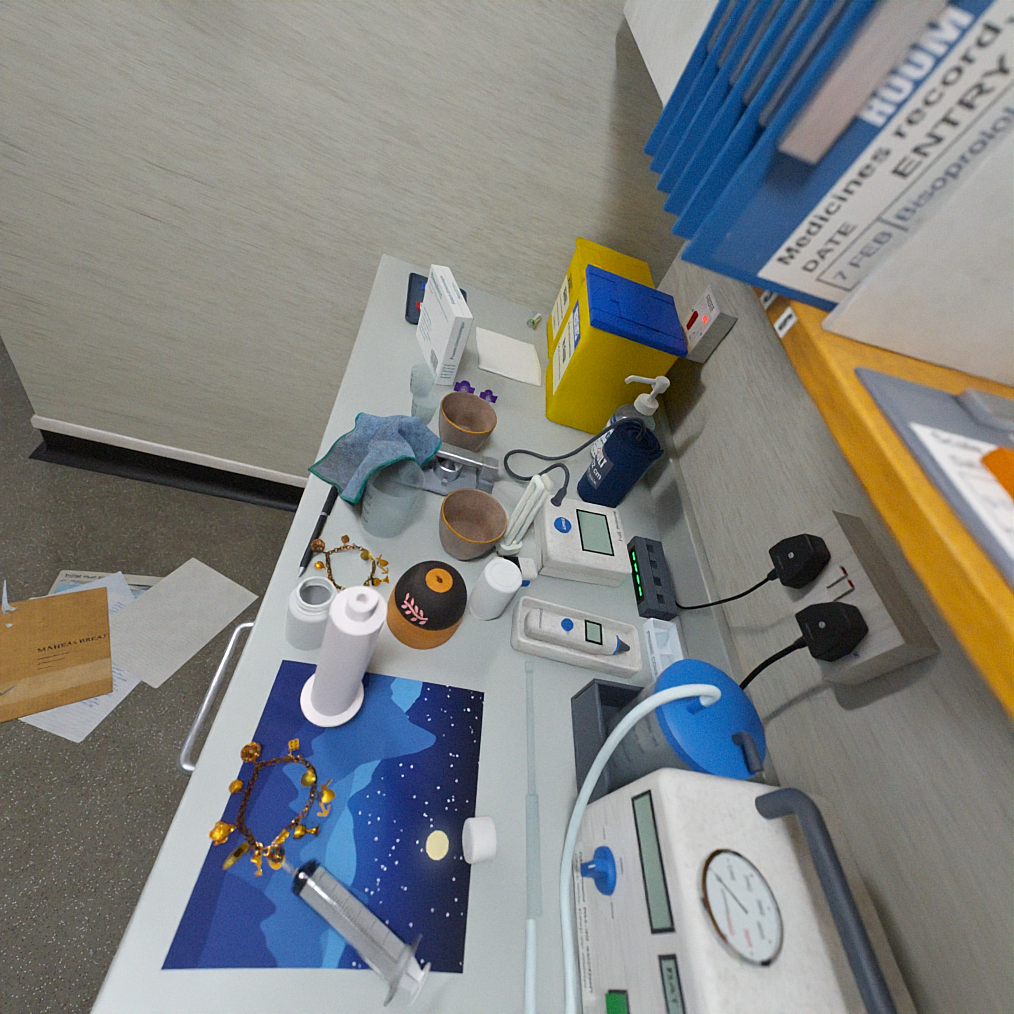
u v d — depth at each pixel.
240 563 1.562
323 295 1.204
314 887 0.447
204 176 1.048
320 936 0.451
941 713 0.474
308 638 0.552
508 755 0.582
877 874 0.499
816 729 0.573
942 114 0.288
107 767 1.206
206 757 0.495
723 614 0.726
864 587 0.516
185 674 1.350
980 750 0.447
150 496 1.601
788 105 0.285
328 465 0.730
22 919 1.056
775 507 0.689
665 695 0.454
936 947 0.454
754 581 0.693
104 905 1.092
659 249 1.122
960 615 0.234
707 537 0.801
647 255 1.130
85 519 1.505
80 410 1.472
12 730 1.200
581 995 0.489
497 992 0.470
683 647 0.758
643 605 0.757
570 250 1.122
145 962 0.418
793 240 0.338
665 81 0.600
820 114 0.280
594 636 0.668
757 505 0.719
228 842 0.466
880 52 0.262
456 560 0.713
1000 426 0.325
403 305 1.042
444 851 0.510
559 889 0.527
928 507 0.256
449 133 0.982
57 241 1.151
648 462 0.791
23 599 1.348
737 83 0.339
